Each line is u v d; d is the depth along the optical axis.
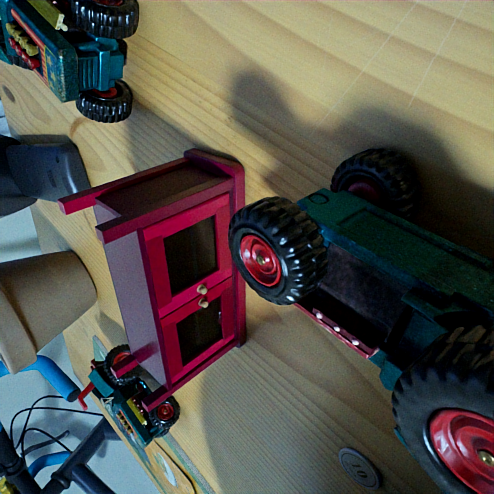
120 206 0.155
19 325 0.340
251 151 0.168
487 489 0.072
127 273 0.171
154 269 0.161
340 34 0.120
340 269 0.108
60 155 0.286
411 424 0.077
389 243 0.100
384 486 0.201
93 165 0.287
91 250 0.371
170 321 0.181
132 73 0.205
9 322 0.335
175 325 0.185
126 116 0.211
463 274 0.092
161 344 0.183
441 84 0.107
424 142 0.116
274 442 0.268
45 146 0.305
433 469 0.078
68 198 0.156
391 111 0.119
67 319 0.388
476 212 0.114
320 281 0.099
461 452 0.073
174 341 0.189
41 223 0.456
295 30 0.130
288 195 0.163
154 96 0.200
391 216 0.108
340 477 0.227
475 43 0.098
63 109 0.283
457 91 0.105
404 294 0.089
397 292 0.099
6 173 0.369
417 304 0.086
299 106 0.141
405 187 0.114
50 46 0.166
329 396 0.202
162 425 0.361
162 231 0.156
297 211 0.096
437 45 0.103
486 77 0.099
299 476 0.263
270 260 0.100
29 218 1.108
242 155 0.173
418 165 0.120
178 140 0.201
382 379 0.106
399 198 0.115
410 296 0.088
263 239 0.096
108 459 1.078
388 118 0.121
